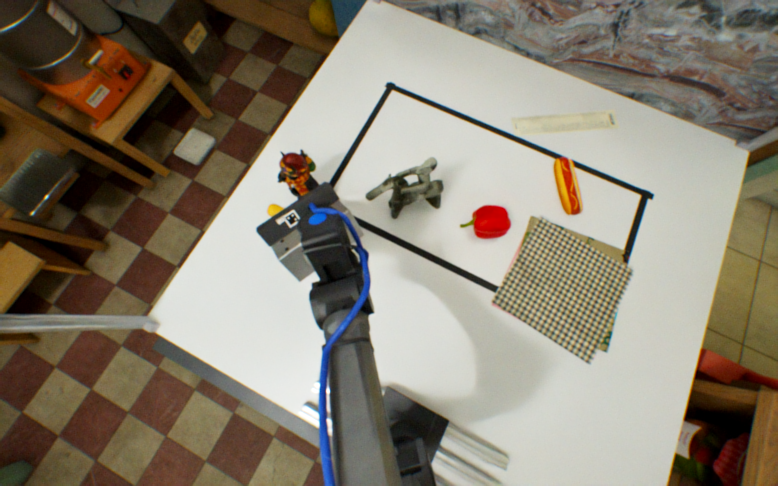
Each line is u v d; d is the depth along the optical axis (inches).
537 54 31.82
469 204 28.47
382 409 10.61
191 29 57.72
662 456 23.34
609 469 23.12
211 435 48.64
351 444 9.71
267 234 16.52
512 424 23.87
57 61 41.16
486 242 27.55
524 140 30.16
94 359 51.48
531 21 29.23
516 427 23.82
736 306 53.87
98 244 54.42
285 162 21.71
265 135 62.28
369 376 11.39
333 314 13.44
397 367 24.90
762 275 55.25
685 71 26.97
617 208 28.40
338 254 15.01
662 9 23.97
